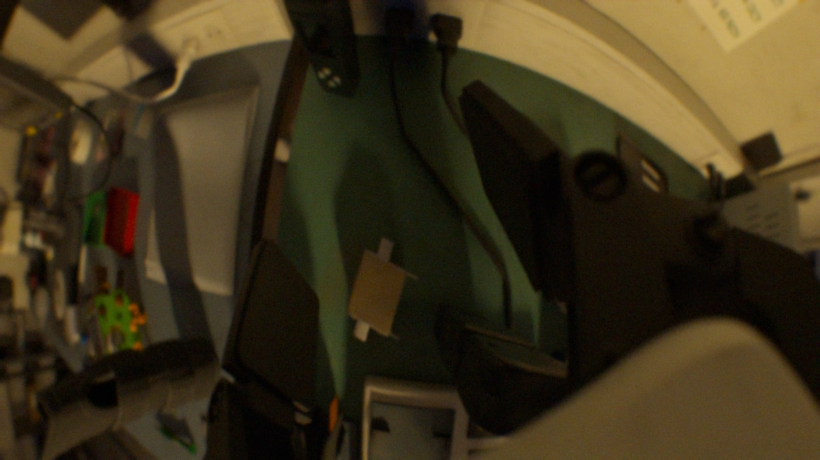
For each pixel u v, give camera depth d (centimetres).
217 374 23.6
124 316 19.3
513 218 5.6
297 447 5.8
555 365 9.9
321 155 26.9
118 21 15.7
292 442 5.7
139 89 24.7
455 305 27.1
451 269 27.3
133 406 10.6
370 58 28.1
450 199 27.1
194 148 24.3
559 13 20.7
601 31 21.2
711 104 22.8
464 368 11.7
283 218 26.2
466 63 28.9
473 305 27.2
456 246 27.5
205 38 22.3
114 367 9.4
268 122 26.7
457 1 21.8
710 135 23.2
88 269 21.4
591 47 22.2
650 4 17.0
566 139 29.4
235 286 25.2
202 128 23.7
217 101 24.0
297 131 26.9
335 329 26.0
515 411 8.6
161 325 23.5
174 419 22.7
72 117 21.5
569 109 29.8
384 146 27.5
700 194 32.4
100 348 14.5
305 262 26.1
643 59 21.8
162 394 14.6
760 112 16.1
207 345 23.5
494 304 27.4
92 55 15.3
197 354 21.0
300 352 7.2
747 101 16.8
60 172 20.3
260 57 27.0
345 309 26.2
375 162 27.3
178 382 16.7
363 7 23.6
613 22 21.7
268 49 27.2
